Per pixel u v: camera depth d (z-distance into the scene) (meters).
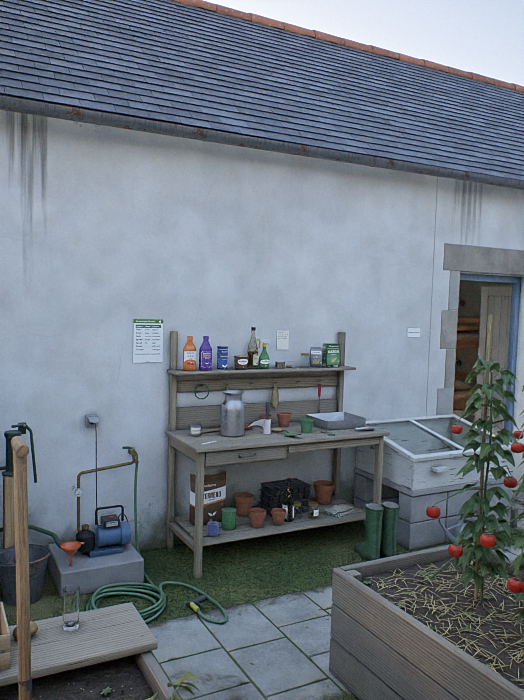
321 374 5.081
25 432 3.854
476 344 9.879
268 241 4.768
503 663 2.352
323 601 3.798
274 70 5.745
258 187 4.695
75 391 4.184
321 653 3.242
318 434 4.498
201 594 3.841
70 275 4.113
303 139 4.760
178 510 4.592
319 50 6.767
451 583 3.026
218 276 4.599
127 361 4.332
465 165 5.567
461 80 7.960
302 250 4.912
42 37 4.548
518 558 2.514
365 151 4.999
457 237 5.647
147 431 4.437
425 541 4.703
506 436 2.703
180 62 5.101
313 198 4.922
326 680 3.003
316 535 4.874
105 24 5.183
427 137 5.804
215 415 4.639
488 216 5.804
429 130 5.966
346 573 2.984
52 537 4.015
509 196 5.910
